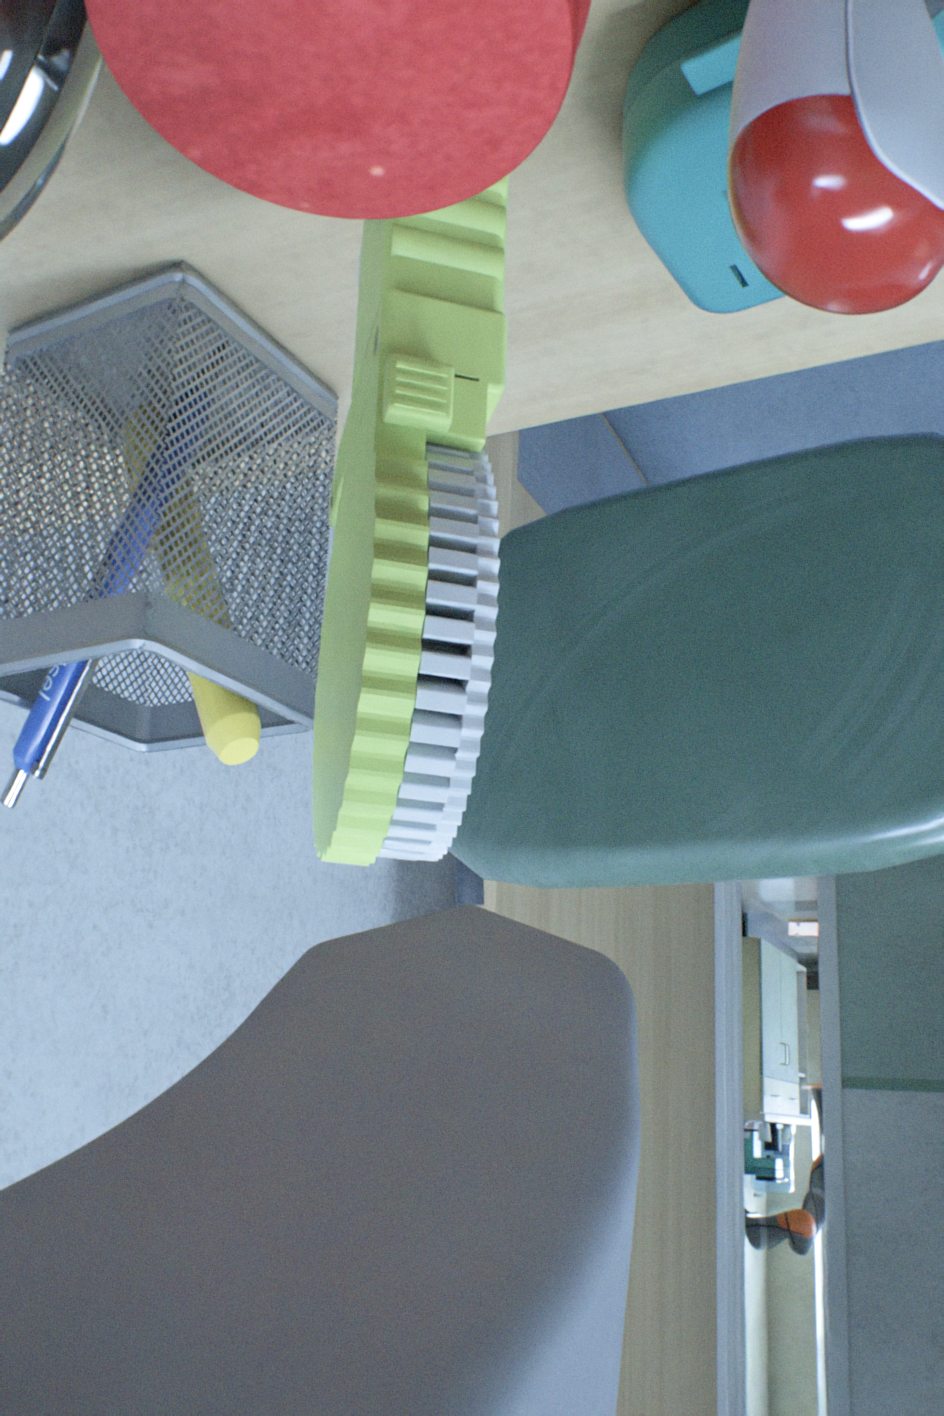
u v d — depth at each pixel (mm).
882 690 711
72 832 1100
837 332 362
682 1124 2095
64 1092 1071
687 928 2200
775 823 720
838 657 733
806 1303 8133
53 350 369
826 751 718
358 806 217
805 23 149
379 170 135
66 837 1093
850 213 147
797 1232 6057
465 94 124
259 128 130
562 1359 55
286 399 383
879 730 704
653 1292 1899
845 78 146
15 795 374
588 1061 79
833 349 369
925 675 700
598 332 368
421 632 210
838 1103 3602
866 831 691
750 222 153
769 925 6791
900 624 718
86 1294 51
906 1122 3521
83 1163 59
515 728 845
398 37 118
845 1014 3662
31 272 356
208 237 337
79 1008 1094
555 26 116
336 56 121
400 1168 61
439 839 231
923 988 3581
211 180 316
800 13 150
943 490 731
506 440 1612
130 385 346
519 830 816
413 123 129
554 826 802
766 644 762
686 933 2192
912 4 155
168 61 123
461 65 121
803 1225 6061
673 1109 2054
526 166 305
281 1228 56
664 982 2055
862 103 144
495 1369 50
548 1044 81
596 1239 62
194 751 1264
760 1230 6099
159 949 1195
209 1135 62
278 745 1401
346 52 120
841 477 771
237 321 363
